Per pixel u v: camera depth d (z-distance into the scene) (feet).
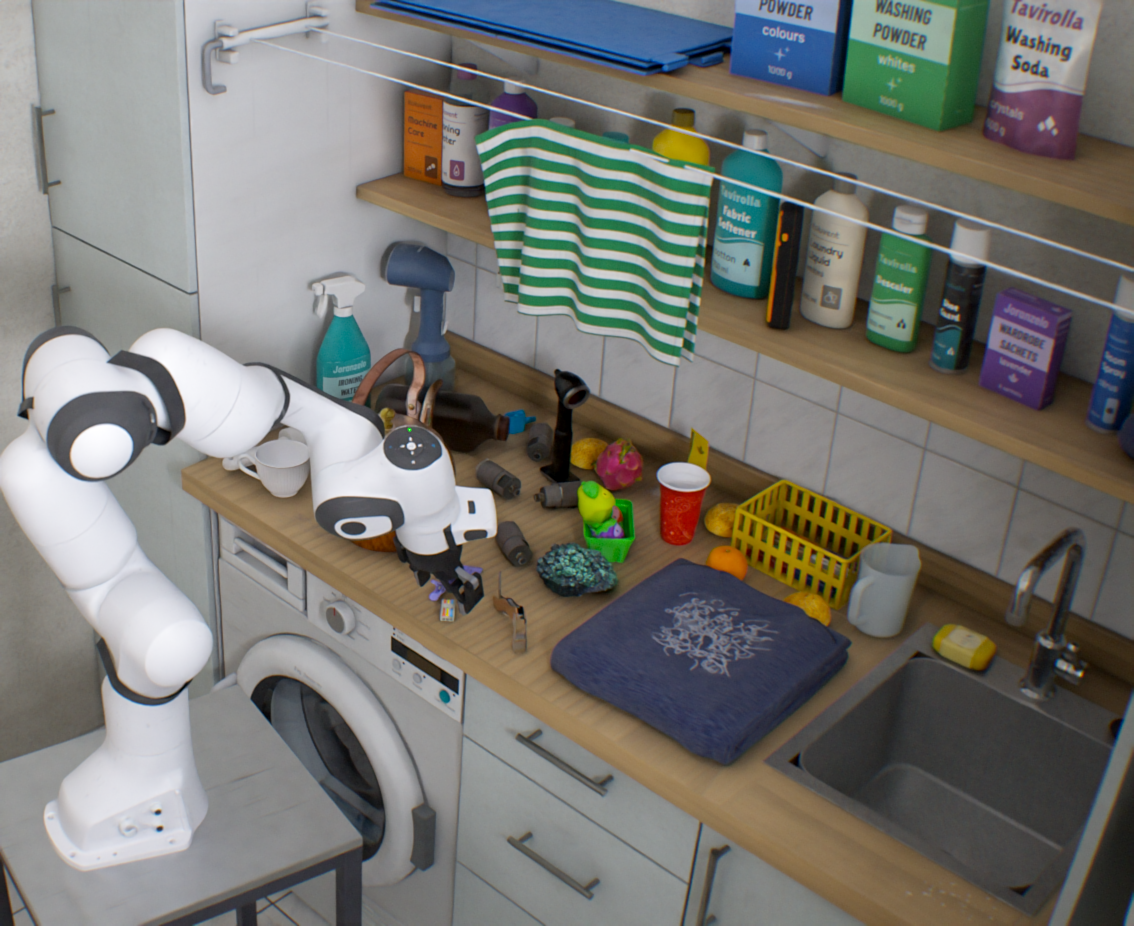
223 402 5.461
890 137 5.606
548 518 7.587
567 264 6.076
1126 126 5.542
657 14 7.045
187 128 7.330
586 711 6.229
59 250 8.663
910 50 5.659
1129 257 5.703
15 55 8.116
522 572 7.163
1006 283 6.185
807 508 7.367
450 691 7.112
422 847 7.602
